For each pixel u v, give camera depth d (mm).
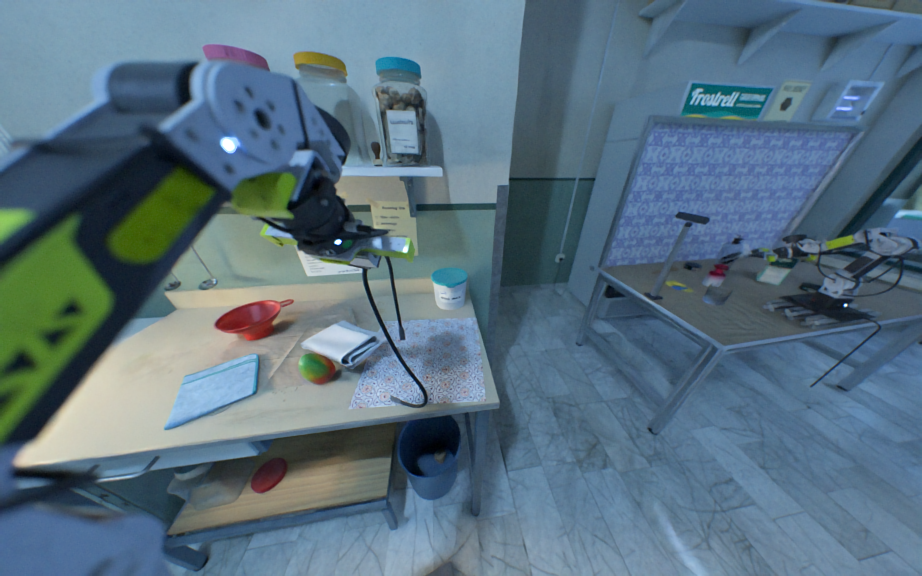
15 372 72
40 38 513
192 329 748
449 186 788
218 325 663
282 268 845
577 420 1326
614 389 1508
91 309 85
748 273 1498
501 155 764
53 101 562
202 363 627
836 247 1033
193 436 464
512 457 1158
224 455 528
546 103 1753
